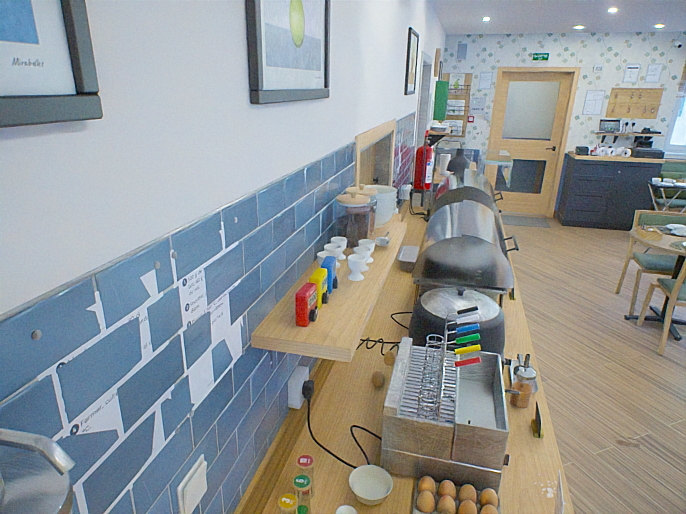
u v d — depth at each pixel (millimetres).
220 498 932
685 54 6116
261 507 1132
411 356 1440
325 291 1134
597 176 6423
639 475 2457
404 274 2589
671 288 3586
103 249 551
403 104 3045
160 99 625
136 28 567
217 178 794
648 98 6361
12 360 444
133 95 573
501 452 1142
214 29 736
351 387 1621
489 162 3207
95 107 489
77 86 472
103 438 579
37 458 394
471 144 7141
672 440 2705
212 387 848
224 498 950
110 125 542
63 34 453
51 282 484
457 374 1337
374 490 1197
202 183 749
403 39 2732
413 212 3794
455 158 3380
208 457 861
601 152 6481
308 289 1014
